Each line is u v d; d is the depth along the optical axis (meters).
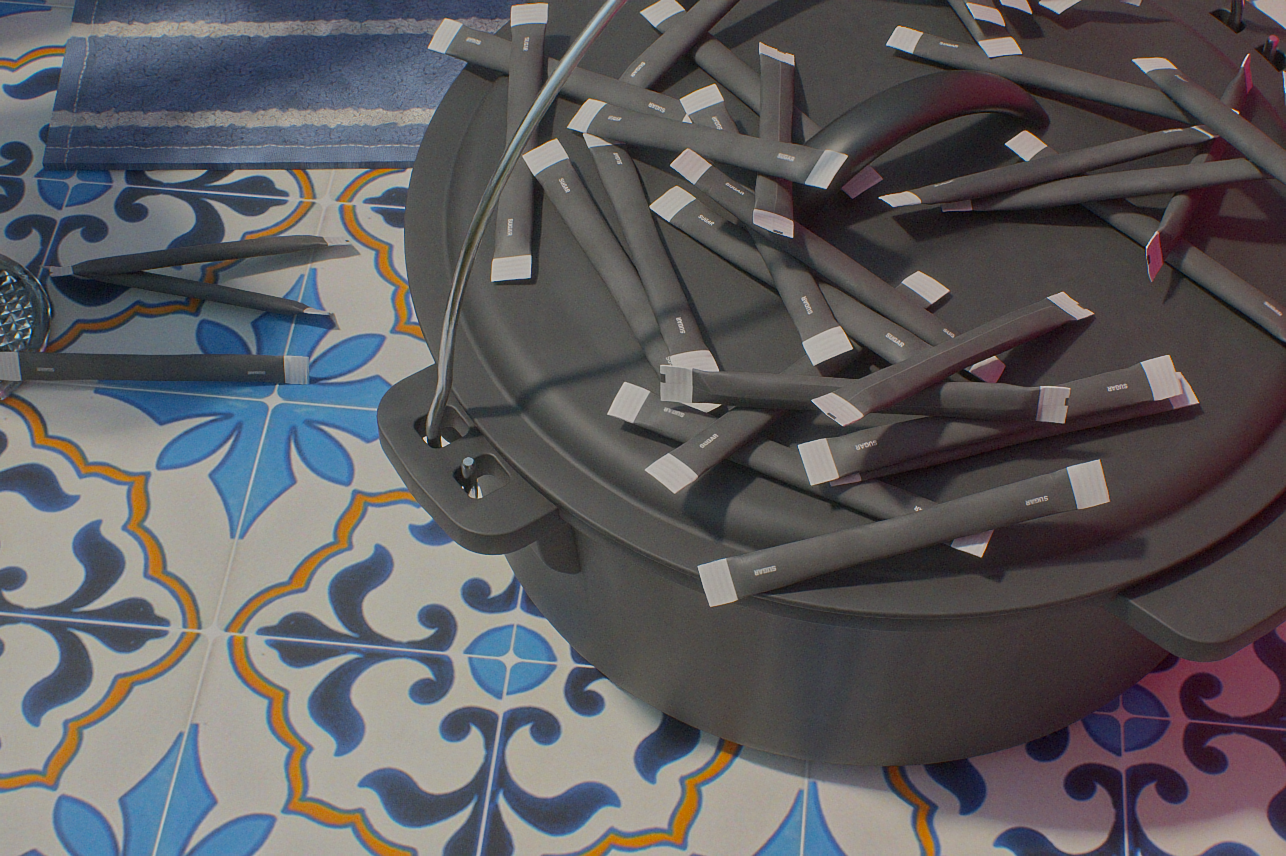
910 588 0.610
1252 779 0.718
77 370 0.804
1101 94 0.696
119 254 0.854
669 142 0.667
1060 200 0.663
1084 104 0.706
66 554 0.767
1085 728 0.729
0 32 0.931
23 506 0.779
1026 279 0.658
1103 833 0.705
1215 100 0.678
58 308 0.836
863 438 0.609
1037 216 0.672
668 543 0.619
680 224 0.667
